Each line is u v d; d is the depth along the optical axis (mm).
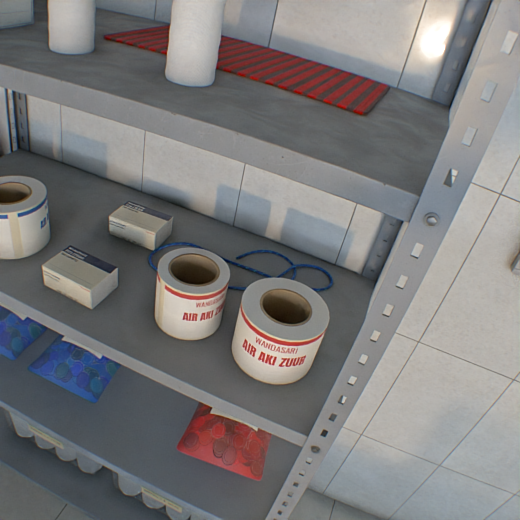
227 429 970
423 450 1229
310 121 505
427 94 752
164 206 1053
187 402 1118
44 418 996
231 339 769
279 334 654
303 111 529
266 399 686
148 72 544
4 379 1049
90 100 473
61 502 1321
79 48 560
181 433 1047
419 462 1262
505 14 299
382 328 493
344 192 429
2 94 1085
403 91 745
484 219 832
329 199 931
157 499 1195
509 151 750
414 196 406
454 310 961
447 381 1069
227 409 678
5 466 1276
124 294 802
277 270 945
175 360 710
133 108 460
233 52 700
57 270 749
